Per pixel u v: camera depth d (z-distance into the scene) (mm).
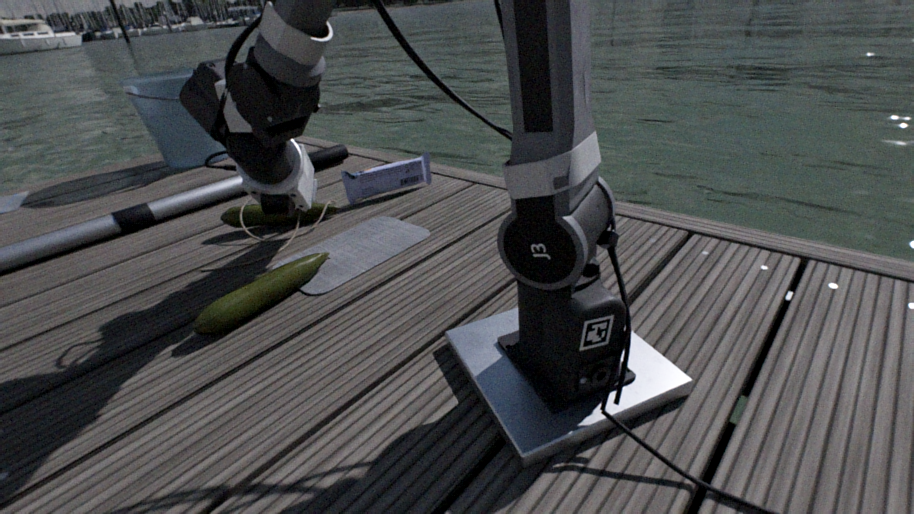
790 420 334
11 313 558
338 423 365
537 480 309
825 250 529
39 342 499
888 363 373
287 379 415
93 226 709
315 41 359
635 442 328
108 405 405
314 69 383
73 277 628
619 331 328
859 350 389
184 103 448
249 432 365
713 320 438
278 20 349
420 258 594
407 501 303
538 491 302
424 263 581
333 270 580
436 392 386
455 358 421
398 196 796
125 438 370
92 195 947
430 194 792
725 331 423
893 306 435
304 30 359
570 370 326
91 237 709
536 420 333
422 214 717
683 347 409
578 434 323
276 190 501
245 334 480
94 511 315
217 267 619
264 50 364
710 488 290
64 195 964
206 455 349
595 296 317
